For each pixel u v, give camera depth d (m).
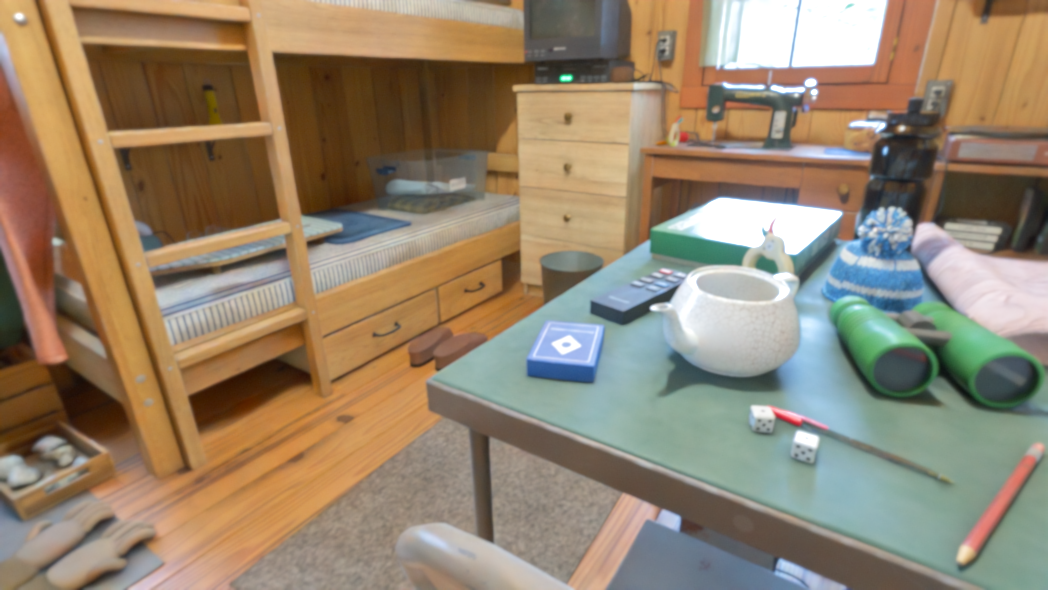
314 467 1.448
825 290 0.700
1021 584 0.295
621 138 2.073
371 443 1.543
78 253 1.170
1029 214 1.575
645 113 2.137
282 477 1.413
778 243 0.655
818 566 0.344
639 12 2.284
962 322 0.501
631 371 0.520
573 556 1.156
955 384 0.489
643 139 2.172
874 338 0.477
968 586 0.298
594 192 2.214
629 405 0.465
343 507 1.300
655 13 2.248
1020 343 0.531
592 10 1.996
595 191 2.210
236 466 1.457
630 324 0.622
